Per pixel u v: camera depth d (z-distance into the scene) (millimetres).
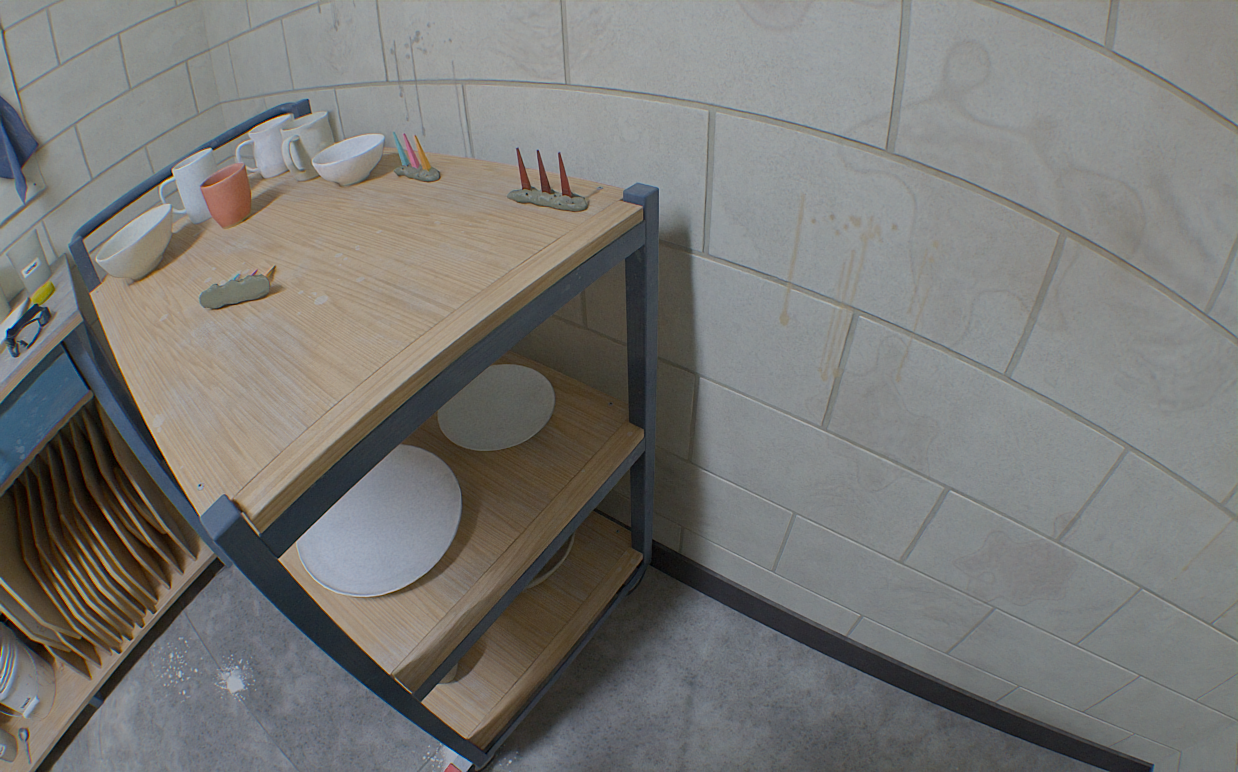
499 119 747
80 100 788
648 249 649
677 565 1238
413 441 851
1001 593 732
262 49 940
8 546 747
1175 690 542
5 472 598
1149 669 574
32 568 777
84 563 922
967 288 521
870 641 1019
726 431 897
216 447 379
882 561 862
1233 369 315
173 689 1003
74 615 857
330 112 954
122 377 1305
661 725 1046
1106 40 255
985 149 415
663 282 782
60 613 837
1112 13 232
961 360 580
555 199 604
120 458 1014
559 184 653
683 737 1024
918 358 614
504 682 928
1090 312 431
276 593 372
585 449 832
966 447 639
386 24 720
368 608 657
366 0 701
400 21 703
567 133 703
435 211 623
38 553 858
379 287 515
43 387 659
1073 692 729
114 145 969
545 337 1017
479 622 669
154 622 1063
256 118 847
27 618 712
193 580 1170
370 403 406
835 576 959
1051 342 484
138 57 884
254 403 412
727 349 792
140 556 1032
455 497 750
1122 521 517
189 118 1159
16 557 762
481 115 760
